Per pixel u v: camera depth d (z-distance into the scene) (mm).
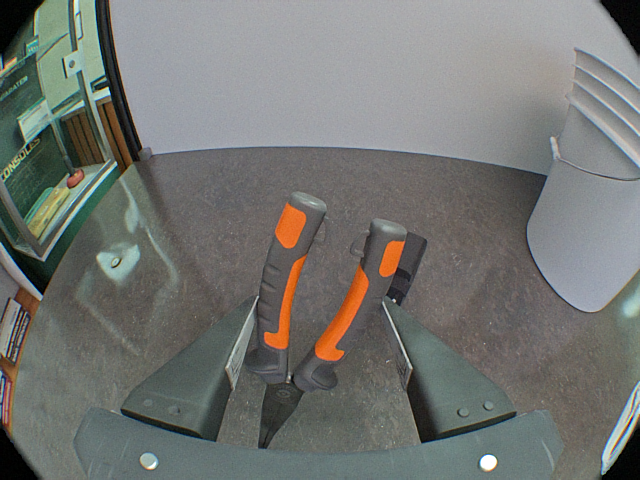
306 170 567
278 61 487
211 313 354
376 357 311
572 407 211
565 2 211
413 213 475
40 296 590
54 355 276
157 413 72
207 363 103
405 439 241
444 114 531
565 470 142
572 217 285
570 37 281
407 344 119
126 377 280
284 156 608
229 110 576
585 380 231
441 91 494
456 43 407
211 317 350
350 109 557
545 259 359
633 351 218
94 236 462
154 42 434
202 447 57
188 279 392
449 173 560
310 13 406
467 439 58
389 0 367
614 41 187
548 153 532
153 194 542
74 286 375
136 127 605
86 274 395
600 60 132
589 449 144
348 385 290
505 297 352
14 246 608
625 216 186
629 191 168
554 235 332
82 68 569
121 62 458
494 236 434
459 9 348
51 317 324
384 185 529
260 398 280
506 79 433
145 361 300
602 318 291
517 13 306
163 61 475
